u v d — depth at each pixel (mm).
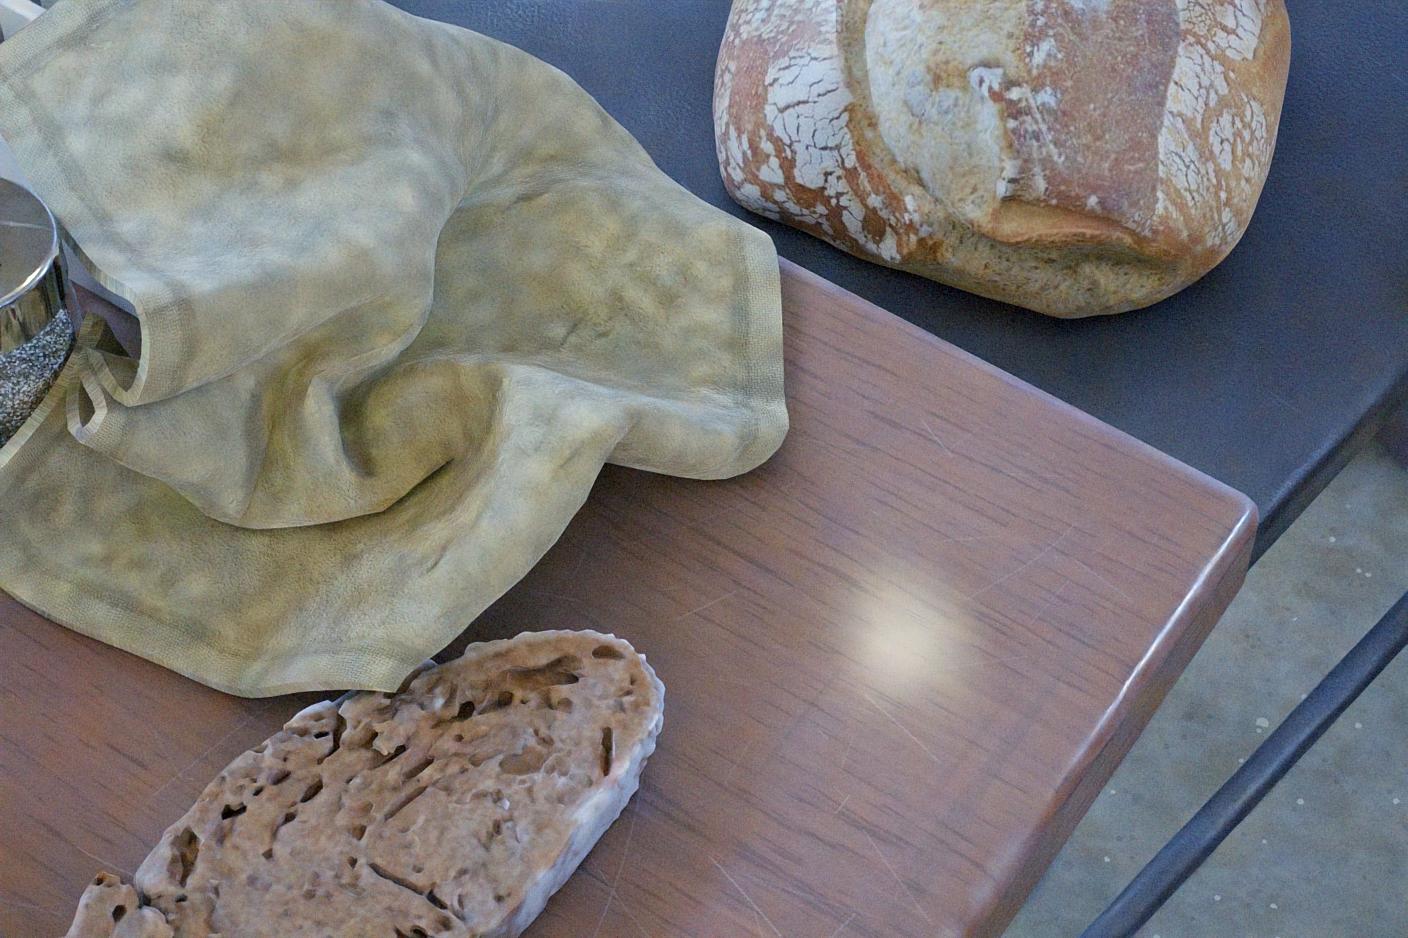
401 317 656
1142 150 1039
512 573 634
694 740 641
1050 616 659
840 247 1097
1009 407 690
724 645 654
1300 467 1055
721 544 669
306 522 662
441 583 630
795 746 640
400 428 665
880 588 663
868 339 701
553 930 616
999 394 692
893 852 626
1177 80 1047
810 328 703
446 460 668
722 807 632
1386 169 1129
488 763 623
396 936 600
